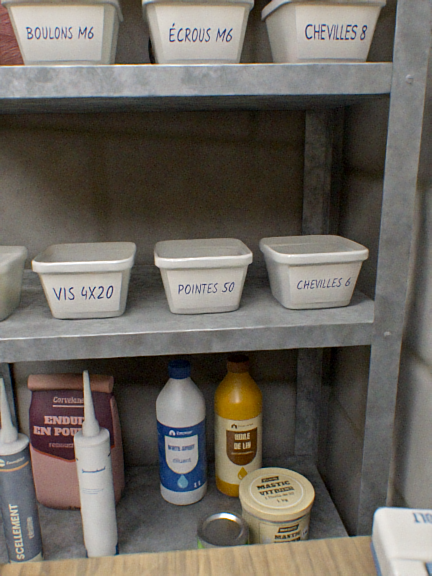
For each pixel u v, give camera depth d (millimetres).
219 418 908
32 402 881
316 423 1017
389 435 668
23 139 859
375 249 778
